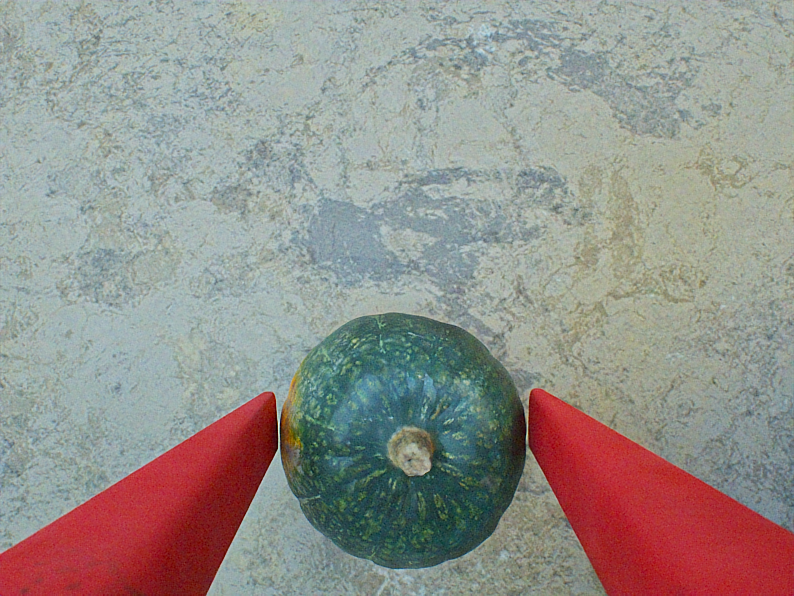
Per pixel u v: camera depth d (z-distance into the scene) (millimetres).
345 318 184
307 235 188
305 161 191
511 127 190
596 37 192
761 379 176
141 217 191
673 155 186
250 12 199
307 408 136
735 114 187
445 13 196
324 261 187
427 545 130
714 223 183
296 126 193
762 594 66
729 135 186
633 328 180
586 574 171
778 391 176
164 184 192
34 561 75
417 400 133
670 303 180
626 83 190
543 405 137
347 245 187
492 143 189
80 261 190
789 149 185
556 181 187
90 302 188
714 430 175
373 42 196
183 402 183
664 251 182
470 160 189
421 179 189
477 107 191
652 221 184
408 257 186
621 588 88
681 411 176
